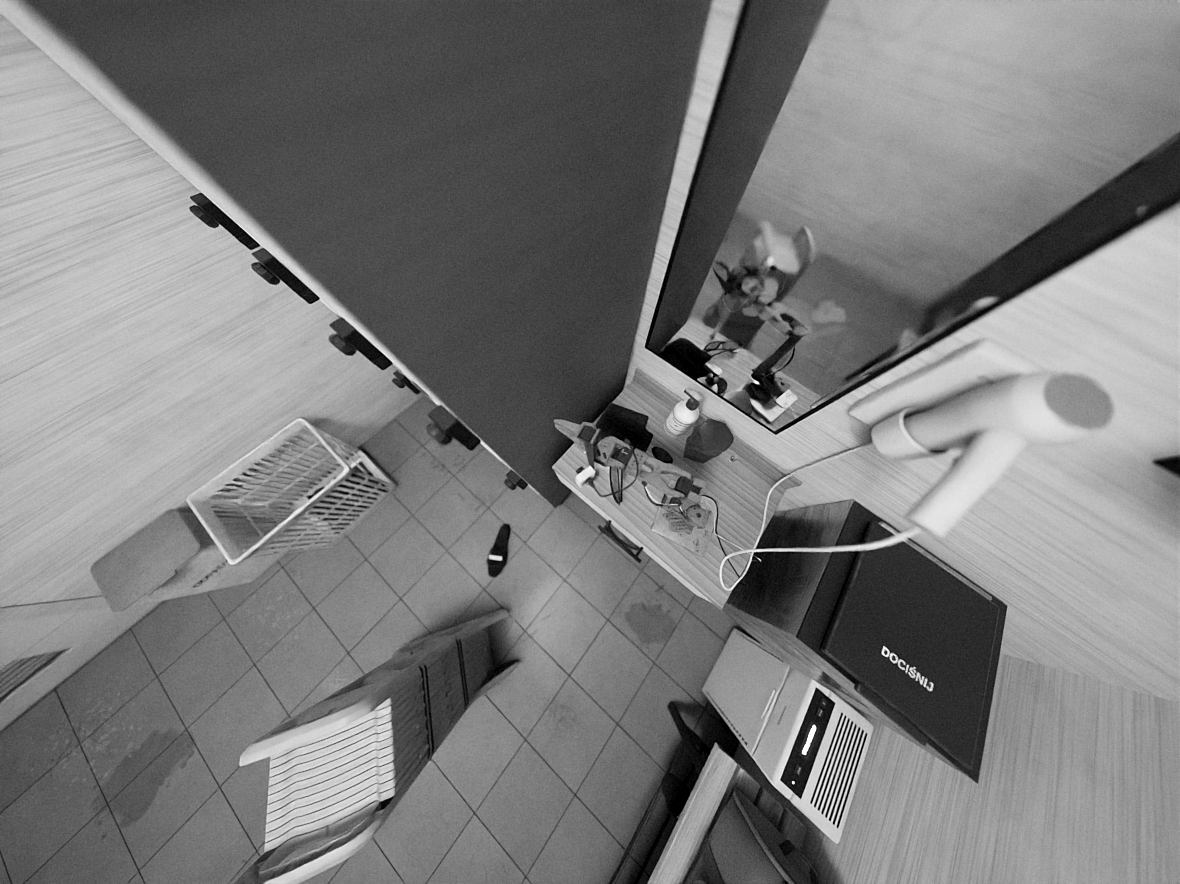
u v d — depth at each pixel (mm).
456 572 1413
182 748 1109
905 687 509
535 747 1175
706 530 740
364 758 647
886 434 410
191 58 106
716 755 871
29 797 1031
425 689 833
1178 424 284
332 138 146
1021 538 480
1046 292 279
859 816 762
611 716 1228
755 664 1099
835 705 840
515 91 198
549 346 449
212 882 981
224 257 833
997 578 574
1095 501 376
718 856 712
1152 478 324
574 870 1044
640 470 543
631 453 549
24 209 581
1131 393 290
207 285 840
